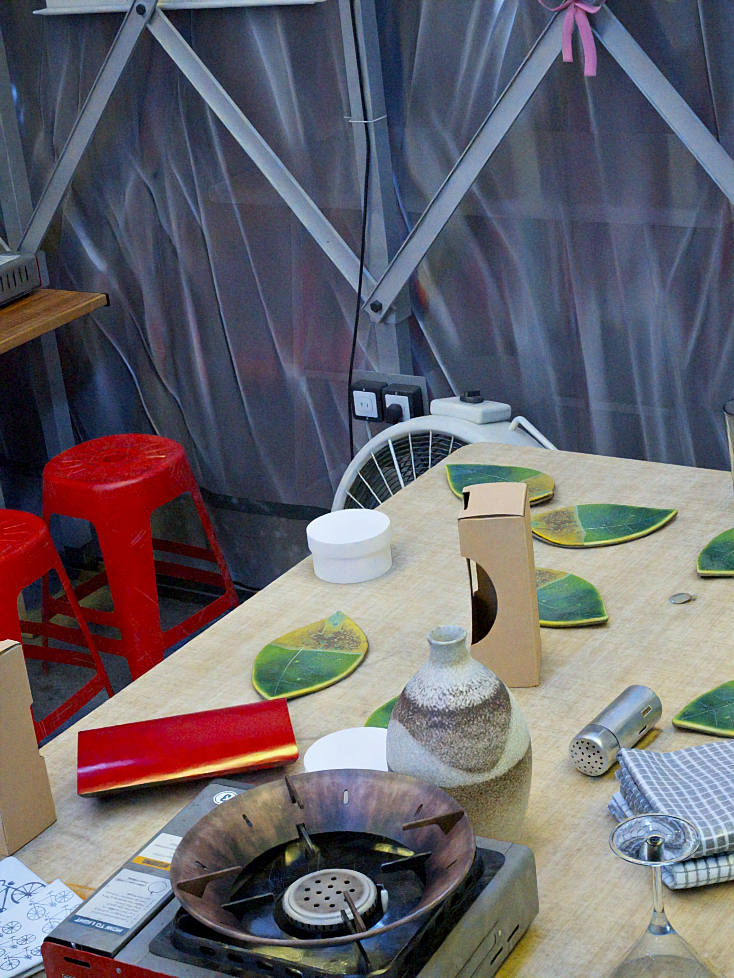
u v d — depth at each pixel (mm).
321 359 5693
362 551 2467
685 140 3145
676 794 1800
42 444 4851
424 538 2595
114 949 1626
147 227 5873
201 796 1848
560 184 4032
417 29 5069
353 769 1762
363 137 3505
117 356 4581
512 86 3273
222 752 2022
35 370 4232
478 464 2801
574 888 1793
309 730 2133
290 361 5763
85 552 4391
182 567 4113
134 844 1949
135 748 2047
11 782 1938
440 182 4168
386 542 2491
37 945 1771
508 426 3330
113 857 1930
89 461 3850
